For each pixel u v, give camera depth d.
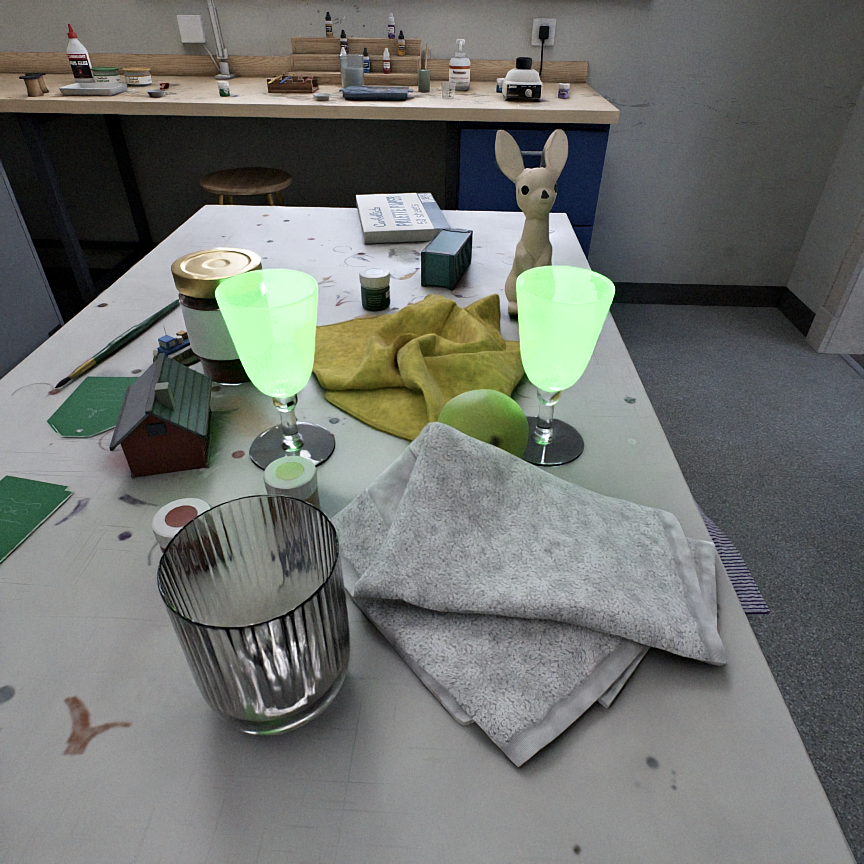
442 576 0.338
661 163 2.487
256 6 2.224
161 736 0.297
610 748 0.295
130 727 0.300
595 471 0.463
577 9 2.190
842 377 2.326
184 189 2.627
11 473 0.453
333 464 0.466
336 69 2.221
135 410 0.439
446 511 0.363
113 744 0.294
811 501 1.761
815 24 2.188
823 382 2.295
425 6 2.203
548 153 0.628
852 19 2.175
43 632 0.343
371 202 0.960
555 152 0.627
